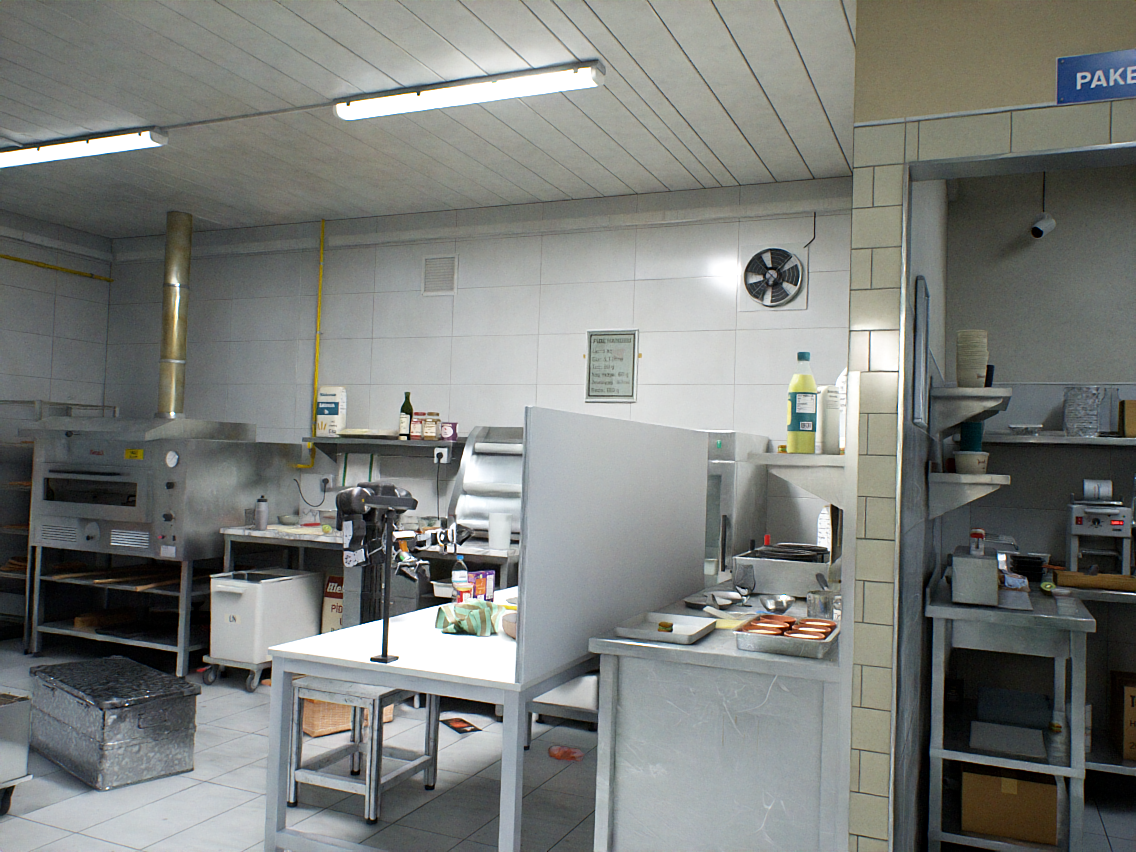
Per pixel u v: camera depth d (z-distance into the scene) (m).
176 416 6.203
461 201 5.753
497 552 4.859
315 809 3.599
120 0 3.289
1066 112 2.131
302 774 3.595
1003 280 4.665
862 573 2.263
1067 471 4.515
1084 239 4.530
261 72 3.879
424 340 6.000
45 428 5.778
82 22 3.481
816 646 2.502
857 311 2.294
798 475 2.568
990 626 3.531
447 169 5.116
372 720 3.485
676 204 5.364
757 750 2.527
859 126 2.312
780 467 2.588
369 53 3.656
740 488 4.506
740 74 3.732
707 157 4.761
